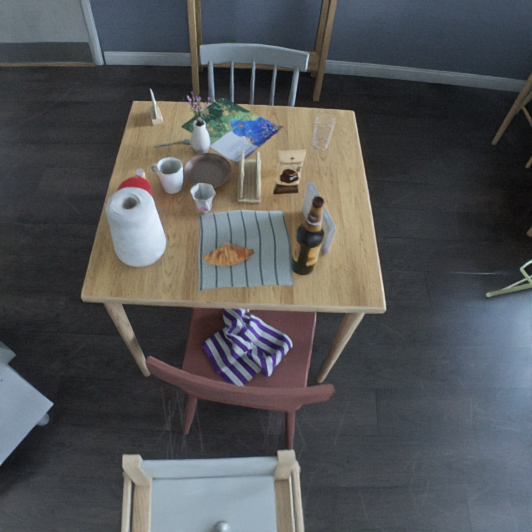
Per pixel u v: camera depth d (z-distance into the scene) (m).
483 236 2.259
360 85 2.889
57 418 1.669
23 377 1.746
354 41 2.744
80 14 2.584
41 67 2.859
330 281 1.202
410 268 2.128
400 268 2.125
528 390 1.819
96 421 1.674
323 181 1.395
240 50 1.617
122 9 2.576
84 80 2.791
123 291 1.155
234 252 1.187
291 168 1.256
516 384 1.832
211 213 1.304
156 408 1.717
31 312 1.903
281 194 1.357
